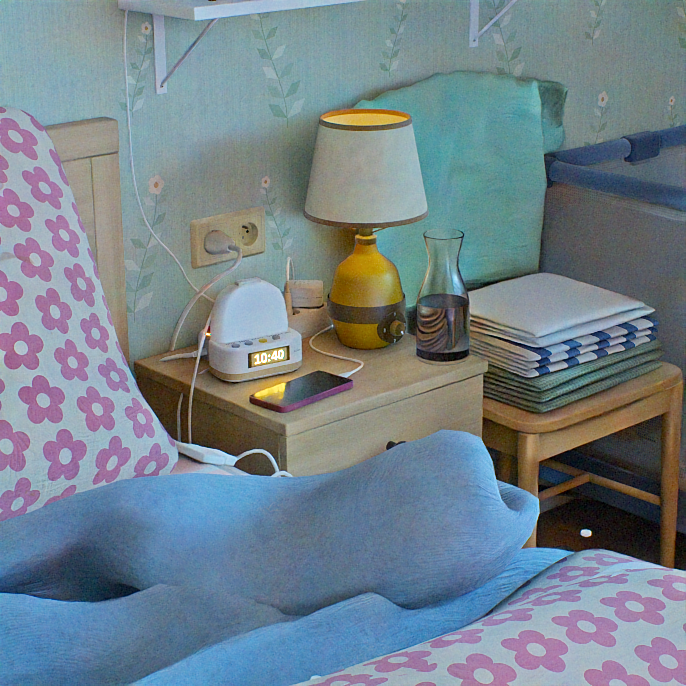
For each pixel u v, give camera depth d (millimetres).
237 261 2579
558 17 3099
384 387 2481
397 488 1713
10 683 1610
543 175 3023
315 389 2444
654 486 3042
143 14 2487
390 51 2837
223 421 2462
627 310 2778
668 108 3383
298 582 1712
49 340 2099
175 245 2628
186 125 2588
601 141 3266
